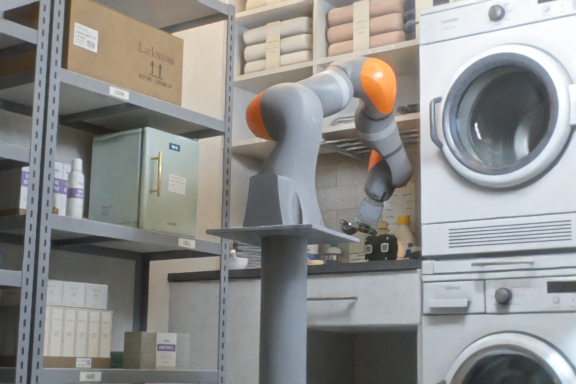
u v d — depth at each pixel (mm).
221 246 3451
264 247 2807
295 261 2776
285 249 2774
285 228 2665
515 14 3123
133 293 3670
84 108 3362
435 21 3295
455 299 3054
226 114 3540
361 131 3316
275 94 2849
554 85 2962
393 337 3869
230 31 3605
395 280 3234
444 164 3194
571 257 2889
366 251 3371
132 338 3209
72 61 3039
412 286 3193
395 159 3362
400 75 4048
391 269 3239
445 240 3151
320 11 3985
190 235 3447
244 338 3568
